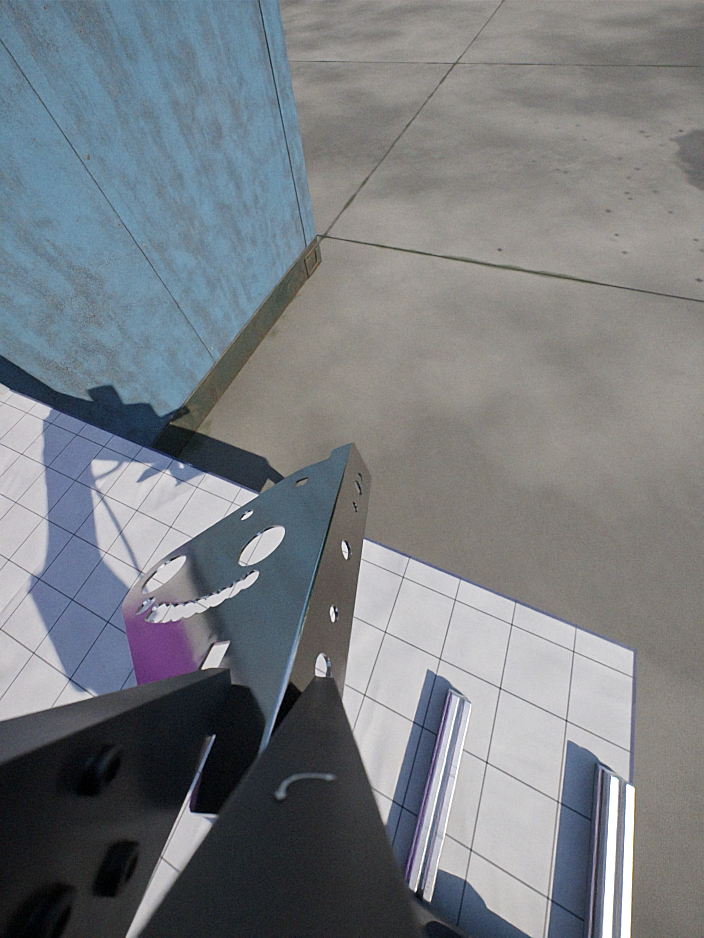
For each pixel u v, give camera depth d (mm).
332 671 114
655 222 1759
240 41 980
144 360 1042
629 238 1715
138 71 772
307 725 53
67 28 642
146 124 824
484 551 1051
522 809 269
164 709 64
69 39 649
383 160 2360
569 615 948
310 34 4101
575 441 1202
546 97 2622
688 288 1512
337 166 2378
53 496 447
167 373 1141
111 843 51
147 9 748
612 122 2329
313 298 1710
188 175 970
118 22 709
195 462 1302
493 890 250
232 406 1419
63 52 648
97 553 403
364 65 3370
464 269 1714
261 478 1243
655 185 1920
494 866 256
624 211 1828
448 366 1419
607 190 1939
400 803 277
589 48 3045
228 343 1379
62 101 670
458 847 262
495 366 1397
